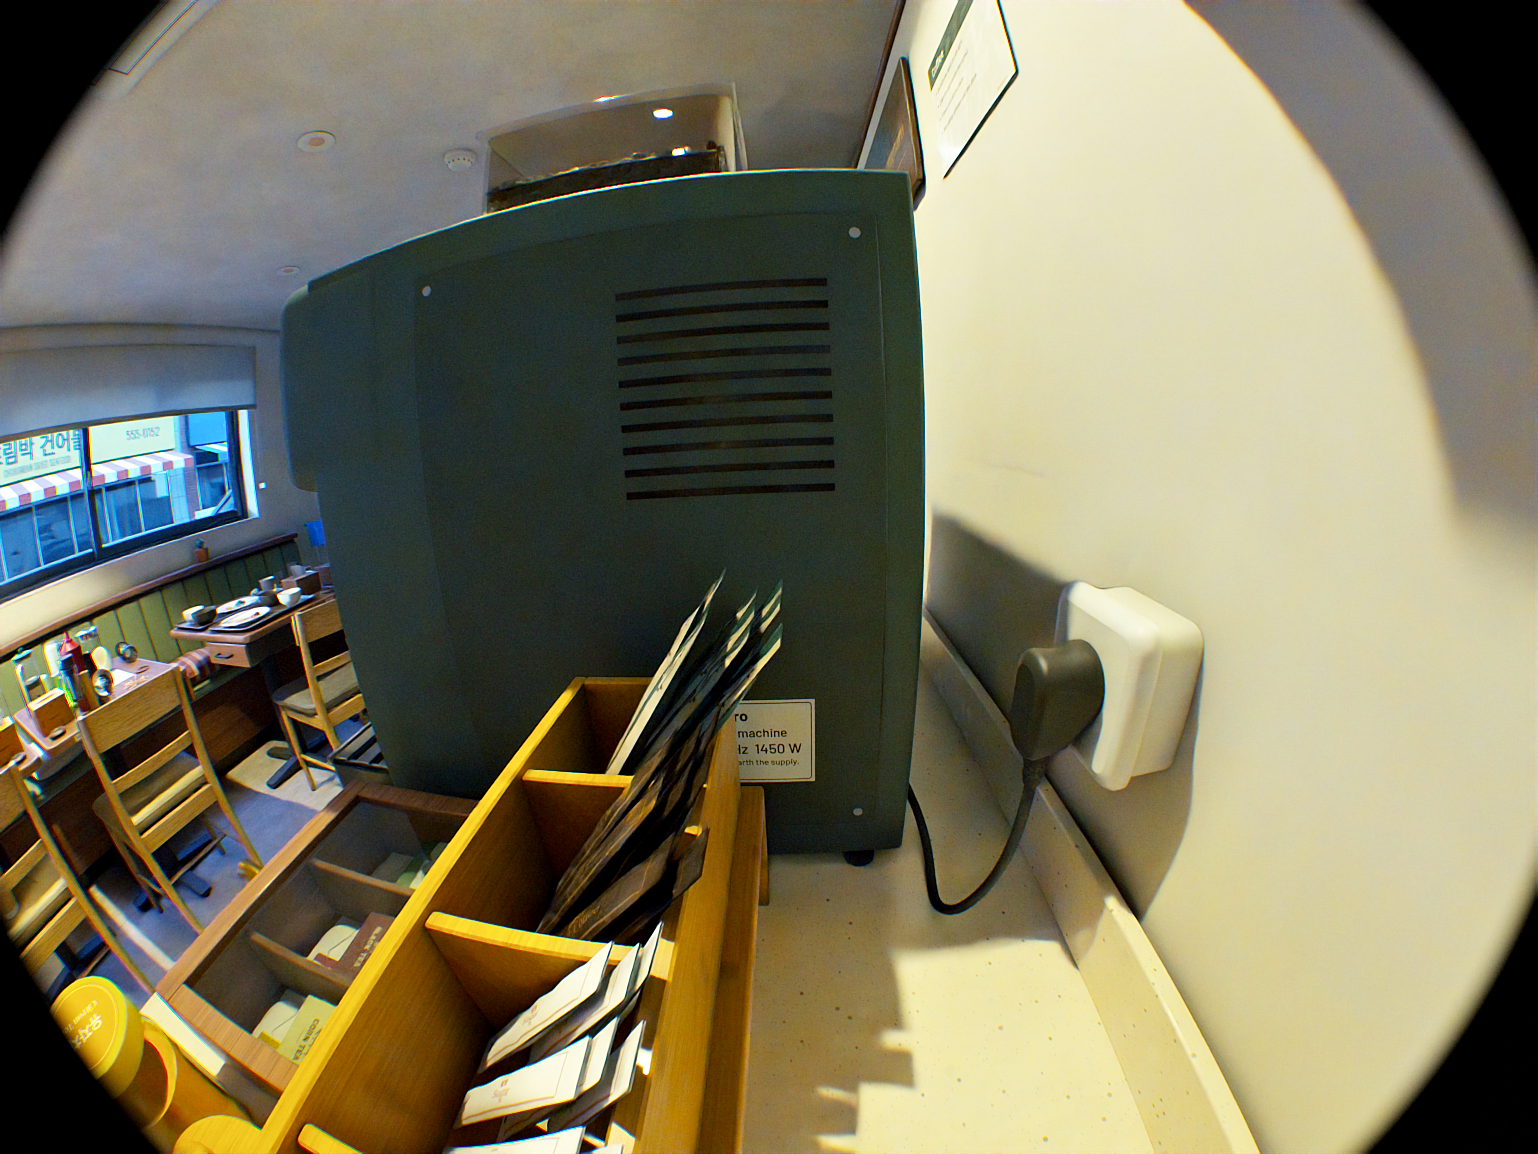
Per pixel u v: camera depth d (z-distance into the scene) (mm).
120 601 1245
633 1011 121
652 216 245
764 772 327
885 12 733
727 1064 135
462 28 622
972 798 407
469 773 344
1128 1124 125
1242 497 159
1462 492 57
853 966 263
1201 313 164
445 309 257
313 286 251
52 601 867
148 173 476
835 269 249
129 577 1337
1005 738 389
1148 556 230
